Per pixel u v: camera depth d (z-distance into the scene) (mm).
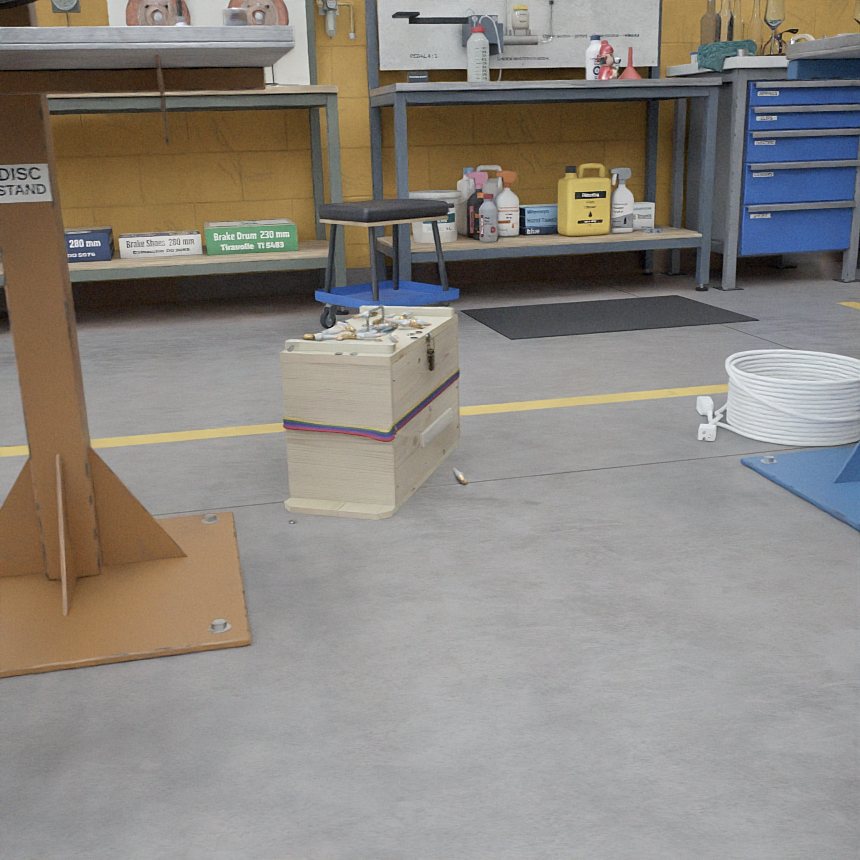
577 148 4503
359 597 1496
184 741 1150
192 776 1086
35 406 1477
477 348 3193
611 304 3890
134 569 1586
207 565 1593
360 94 4232
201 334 3552
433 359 1959
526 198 4511
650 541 1668
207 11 3887
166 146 4114
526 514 1801
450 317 2099
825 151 4127
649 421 2348
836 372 2326
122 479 2049
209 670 1302
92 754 1130
